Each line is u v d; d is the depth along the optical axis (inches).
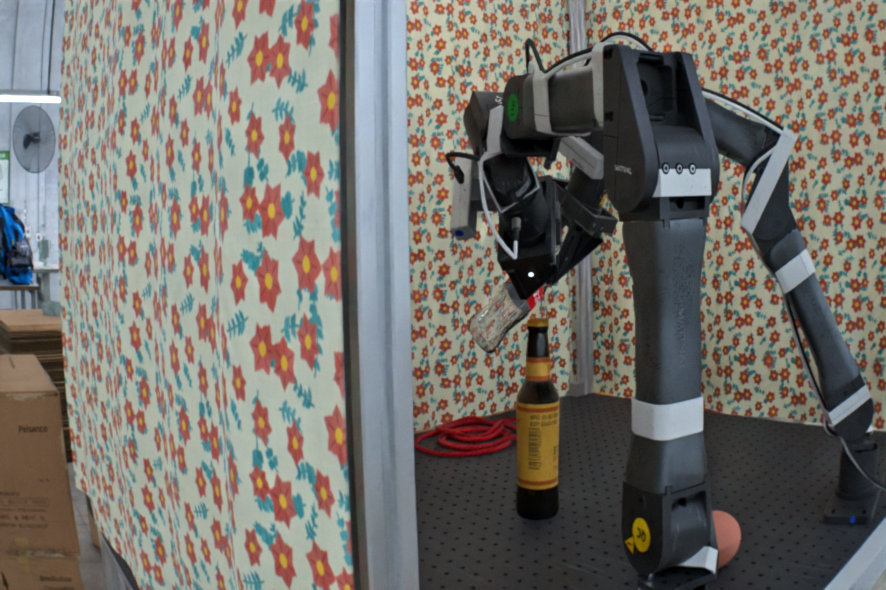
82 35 35.20
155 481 24.16
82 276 34.39
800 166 54.54
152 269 23.56
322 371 13.77
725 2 59.47
